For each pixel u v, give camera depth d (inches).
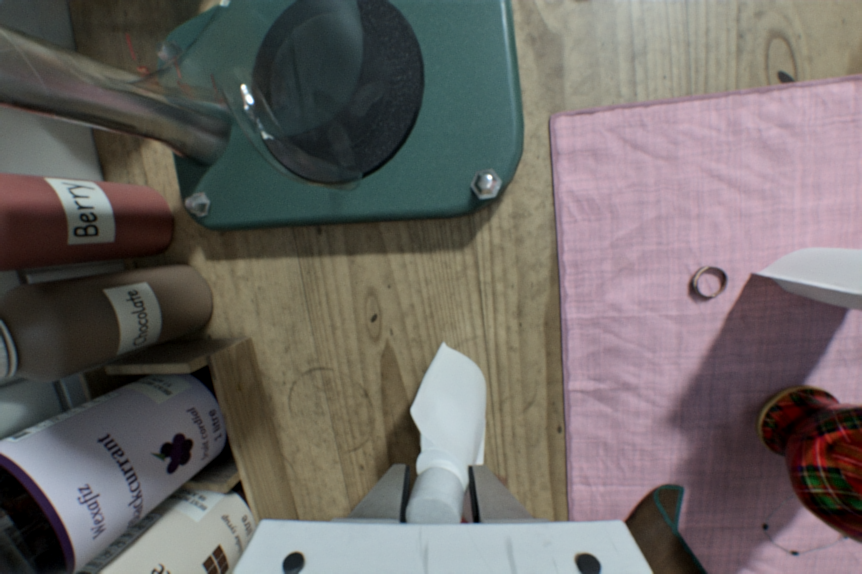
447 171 7.57
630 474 9.15
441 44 7.05
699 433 8.53
